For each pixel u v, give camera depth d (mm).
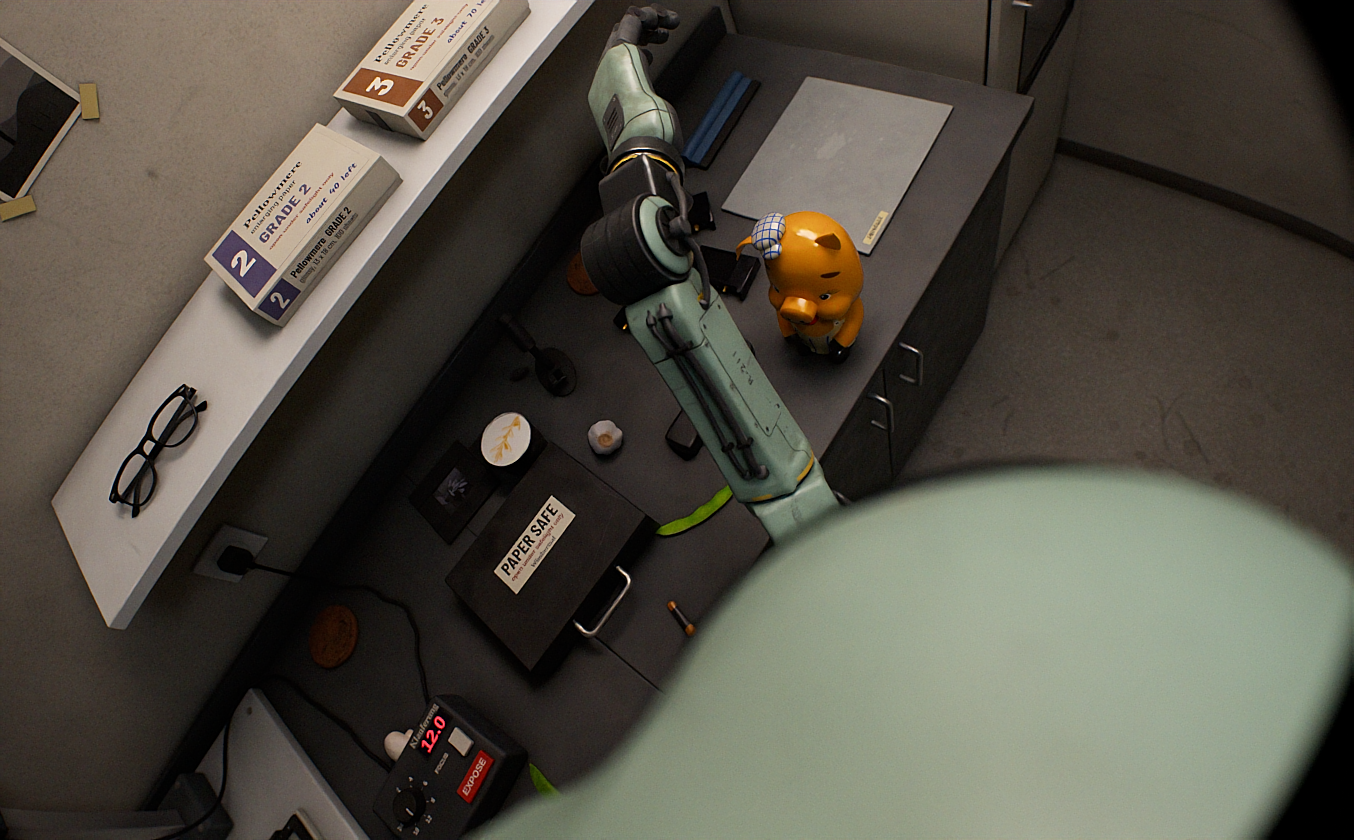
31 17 519
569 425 1046
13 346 630
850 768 65
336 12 742
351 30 765
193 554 904
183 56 643
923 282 923
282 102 744
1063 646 65
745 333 995
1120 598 67
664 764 87
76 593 788
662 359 531
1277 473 1317
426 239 984
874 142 1035
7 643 734
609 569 866
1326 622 59
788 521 550
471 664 947
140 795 988
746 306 1013
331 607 1065
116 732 911
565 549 892
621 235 488
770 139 1113
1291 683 53
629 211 486
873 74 1099
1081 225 1708
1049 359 1612
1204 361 1467
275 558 1021
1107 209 1697
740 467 549
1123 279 1613
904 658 72
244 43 683
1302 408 1339
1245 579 66
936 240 940
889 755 64
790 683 80
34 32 528
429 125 693
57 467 714
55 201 609
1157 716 55
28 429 673
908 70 1076
